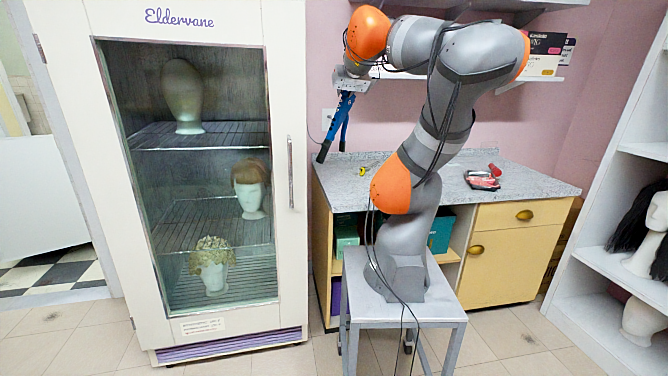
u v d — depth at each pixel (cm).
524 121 194.6
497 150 196.8
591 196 148.2
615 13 175.6
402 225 97.3
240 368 141.9
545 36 145.6
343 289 132.9
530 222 150.9
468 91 60.9
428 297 100.1
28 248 194.3
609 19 178.6
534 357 153.1
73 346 150.6
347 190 135.9
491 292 166.5
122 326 161.8
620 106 175.0
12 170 190.9
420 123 76.2
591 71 189.2
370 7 84.0
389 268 97.4
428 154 76.8
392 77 133.6
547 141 205.1
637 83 128.2
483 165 176.9
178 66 108.8
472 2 138.9
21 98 406.8
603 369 148.4
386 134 177.3
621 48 173.4
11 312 169.1
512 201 142.7
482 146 195.4
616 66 176.1
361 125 171.7
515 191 141.6
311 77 155.4
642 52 164.2
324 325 159.8
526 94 186.9
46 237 198.9
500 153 200.7
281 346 153.1
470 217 145.0
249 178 130.2
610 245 152.0
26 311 169.8
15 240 191.3
